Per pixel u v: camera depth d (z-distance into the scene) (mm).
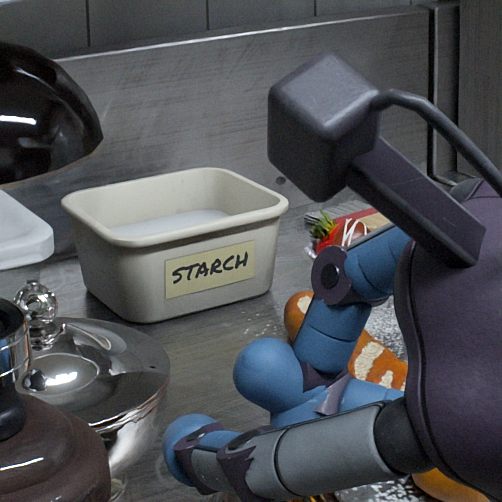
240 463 287
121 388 509
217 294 751
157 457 574
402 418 259
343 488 274
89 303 766
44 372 501
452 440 247
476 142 1000
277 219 763
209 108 886
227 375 664
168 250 720
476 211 266
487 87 977
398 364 617
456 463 250
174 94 867
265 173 926
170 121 870
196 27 900
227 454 291
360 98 230
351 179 241
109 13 858
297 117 228
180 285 732
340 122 226
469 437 246
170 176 826
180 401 633
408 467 259
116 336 563
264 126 916
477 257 253
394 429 259
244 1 918
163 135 869
